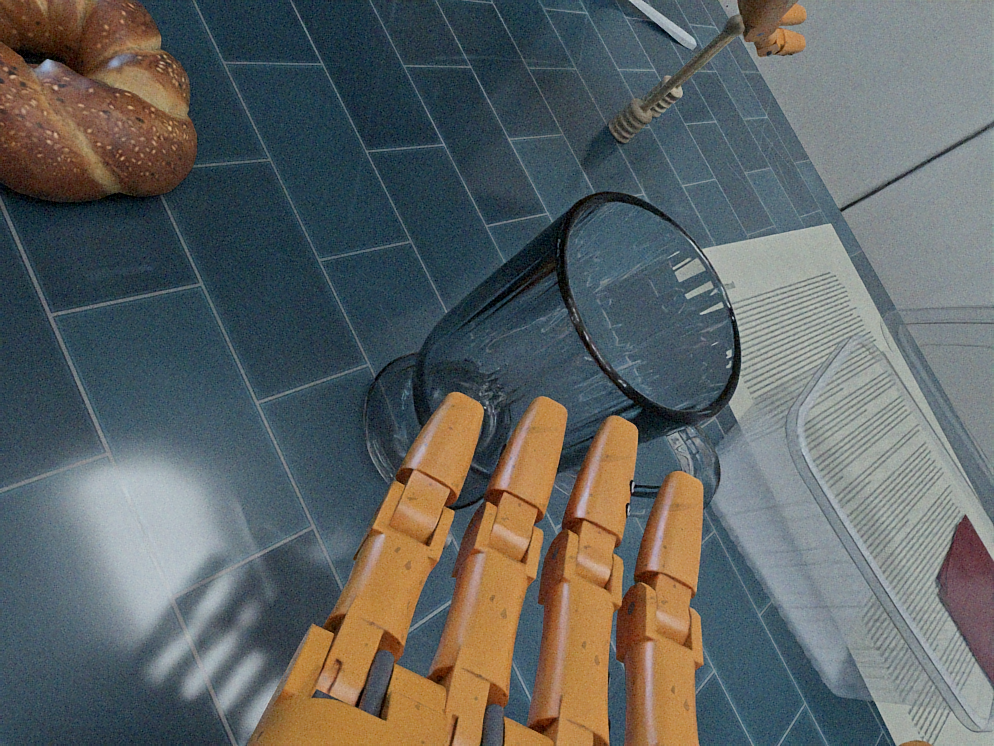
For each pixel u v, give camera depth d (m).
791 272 0.554
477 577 0.124
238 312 0.266
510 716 0.268
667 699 0.123
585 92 0.476
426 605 0.265
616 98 0.498
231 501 0.238
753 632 0.367
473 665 0.109
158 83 0.251
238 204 0.284
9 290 0.223
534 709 0.115
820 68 0.742
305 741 0.079
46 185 0.225
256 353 0.264
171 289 0.254
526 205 0.392
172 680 0.209
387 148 0.346
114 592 0.209
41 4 0.239
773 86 0.783
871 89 0.713
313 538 0.250
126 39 0.250
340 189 0.318
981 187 0.668
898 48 0.685
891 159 0.717
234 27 0.318
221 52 0.309
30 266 0.230
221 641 0.220
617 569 0.142
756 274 0.518
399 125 0.357
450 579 0.275
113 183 0.239
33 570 0.199
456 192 0.363
